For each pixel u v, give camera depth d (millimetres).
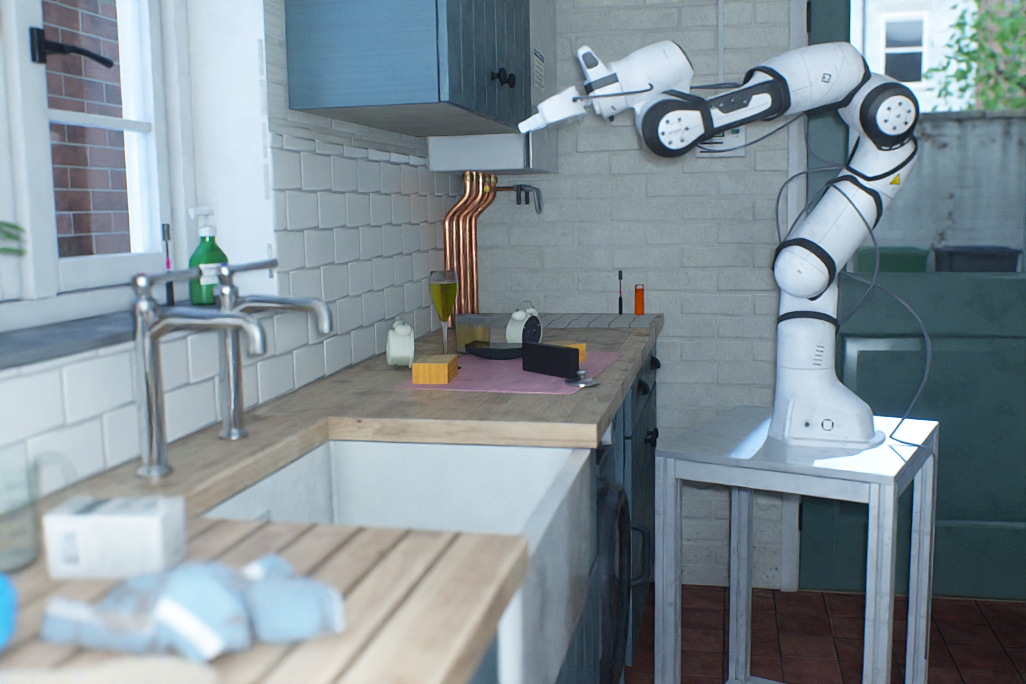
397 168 2507
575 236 3227
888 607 1683
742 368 3164
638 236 3182
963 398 3034
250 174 1831
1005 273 2969
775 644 2823
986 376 3011
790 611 3053
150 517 920
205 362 1591
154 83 1755
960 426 3047
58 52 1429
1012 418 3011
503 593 922
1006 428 3018
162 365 1469
